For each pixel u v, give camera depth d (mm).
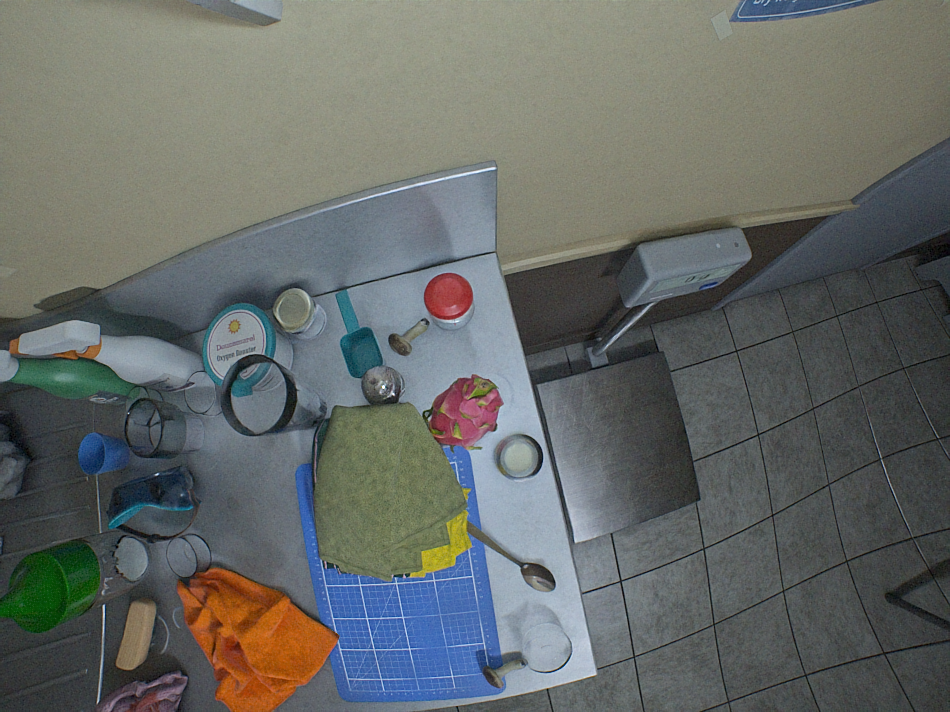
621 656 1209
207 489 550
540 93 346
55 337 341
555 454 1321
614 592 1274
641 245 653
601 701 1165
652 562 1292
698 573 1269
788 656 1160
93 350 387
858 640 1161
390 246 535
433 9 237
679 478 1284
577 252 681
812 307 1483
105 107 219
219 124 277
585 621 495
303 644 488
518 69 312
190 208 359
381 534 442
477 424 488
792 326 1467
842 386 1397
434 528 471
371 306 608
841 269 1465
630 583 1279
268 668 448
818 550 1246
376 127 345
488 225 543
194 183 329
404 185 426
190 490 504
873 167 568
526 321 1081
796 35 284
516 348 587
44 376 423
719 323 1482
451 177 428
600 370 1378
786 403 1397
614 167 488
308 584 517
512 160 439
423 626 498
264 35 217
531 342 1329
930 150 541
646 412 1340
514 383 576
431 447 509
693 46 294
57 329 343
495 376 579
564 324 1205
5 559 531
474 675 477
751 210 683
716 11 255
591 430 1334
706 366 1446
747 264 1038
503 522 534
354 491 458
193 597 491
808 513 1286
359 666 482
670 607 1245
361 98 306
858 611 1183
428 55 280
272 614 481
